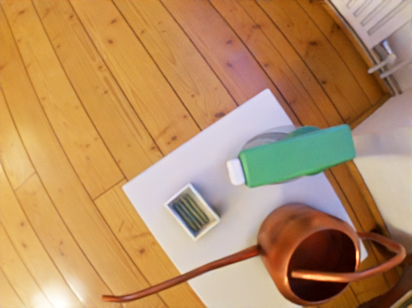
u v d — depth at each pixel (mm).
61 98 905
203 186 394
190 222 384
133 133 899
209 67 907
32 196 893
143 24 913
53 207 891
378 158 693
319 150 147
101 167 896
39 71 909
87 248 886
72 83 906
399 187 652
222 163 396
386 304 515
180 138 898
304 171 148
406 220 687
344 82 904
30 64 910
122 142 898
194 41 910
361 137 724
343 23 851
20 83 908
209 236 392
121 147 898
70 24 915
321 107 901
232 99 903
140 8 916
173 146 898
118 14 915
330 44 910
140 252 886
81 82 906
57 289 880
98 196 892
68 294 879
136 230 888
